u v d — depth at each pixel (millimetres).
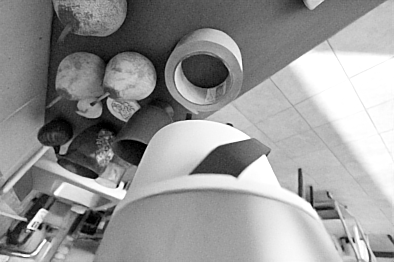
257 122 1368
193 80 275
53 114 433
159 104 312
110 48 260
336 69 948
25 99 323
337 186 1858
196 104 254
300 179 1674
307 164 1662
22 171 541
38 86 335
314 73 988
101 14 165
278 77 1049
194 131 77
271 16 191
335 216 2116
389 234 2602
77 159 331
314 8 179
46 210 1338
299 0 176
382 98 1022
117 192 754
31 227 1238
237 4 189
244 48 223
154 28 225
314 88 1057
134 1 206
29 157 578
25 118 372
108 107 355
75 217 5613
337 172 1667
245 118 1360
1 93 253
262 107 1246
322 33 194
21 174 538
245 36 212
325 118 1212
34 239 3673
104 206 936
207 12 200
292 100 1153
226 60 195
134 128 241
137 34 236
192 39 191
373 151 1363
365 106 1083
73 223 5507
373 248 3286
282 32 201
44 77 333
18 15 196
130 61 216
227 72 253
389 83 950
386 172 1527
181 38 228
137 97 239
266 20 195
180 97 250
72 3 150
